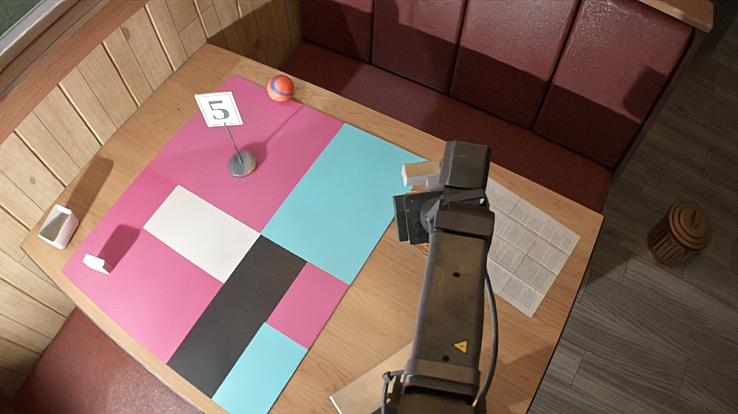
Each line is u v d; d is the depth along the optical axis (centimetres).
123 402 102.9
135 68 105.7
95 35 89.0
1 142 78.2
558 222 92.1
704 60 222.7
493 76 131.6
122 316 84.2
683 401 137.8
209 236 92.6
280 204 95.9
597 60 109.6
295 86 112.5
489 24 119.8
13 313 97.8
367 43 148.2
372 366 79.4
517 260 88.3
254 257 90.1
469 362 38.2
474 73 134.6
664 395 139.7
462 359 38.4
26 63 78.3
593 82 114.8
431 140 103.1
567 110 125.8
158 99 112.6
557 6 105.4
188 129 106.8
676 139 194.6
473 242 46.9
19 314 99.8
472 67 133.4
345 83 152.4
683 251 151.5
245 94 111.6
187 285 87.4
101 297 86.2
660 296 158.1
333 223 93.4
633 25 97.4
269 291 86.6
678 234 148.9
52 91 86.4
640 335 151.4
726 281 159.0
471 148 55.5
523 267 87.6
